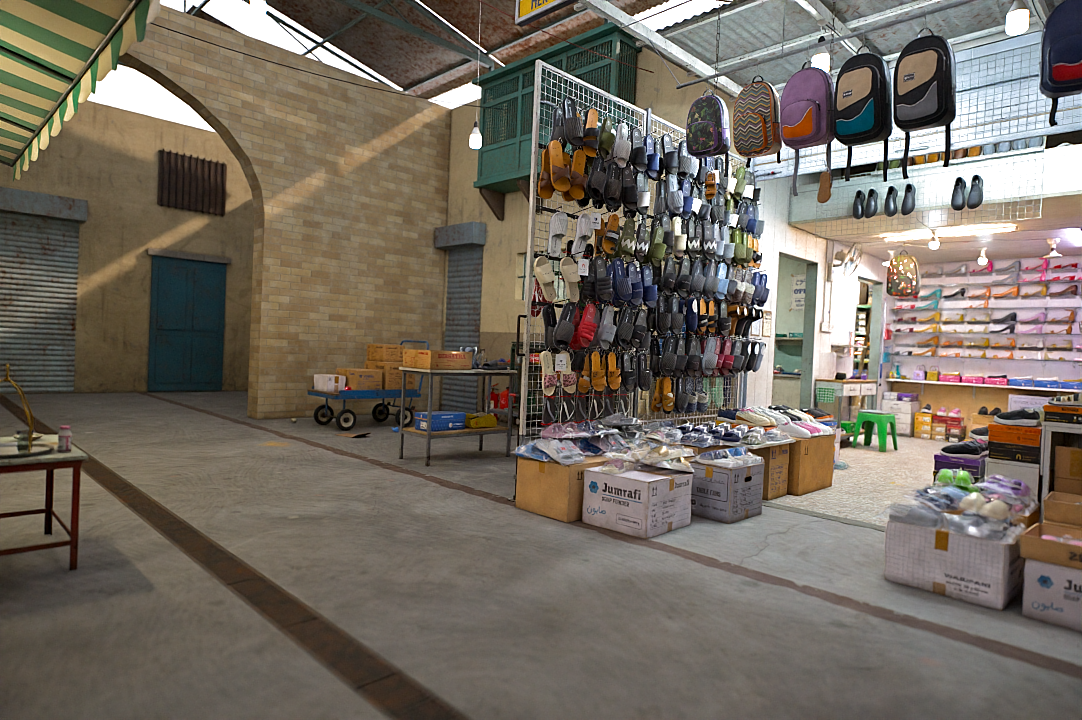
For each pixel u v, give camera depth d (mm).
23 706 1655
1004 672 2077
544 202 7876
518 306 8165
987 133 4709
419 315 9006
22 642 1989
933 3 4296
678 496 3601
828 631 2332
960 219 6107
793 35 4819
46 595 2344
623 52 6708
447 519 3596
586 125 4148
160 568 2660
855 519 4010
